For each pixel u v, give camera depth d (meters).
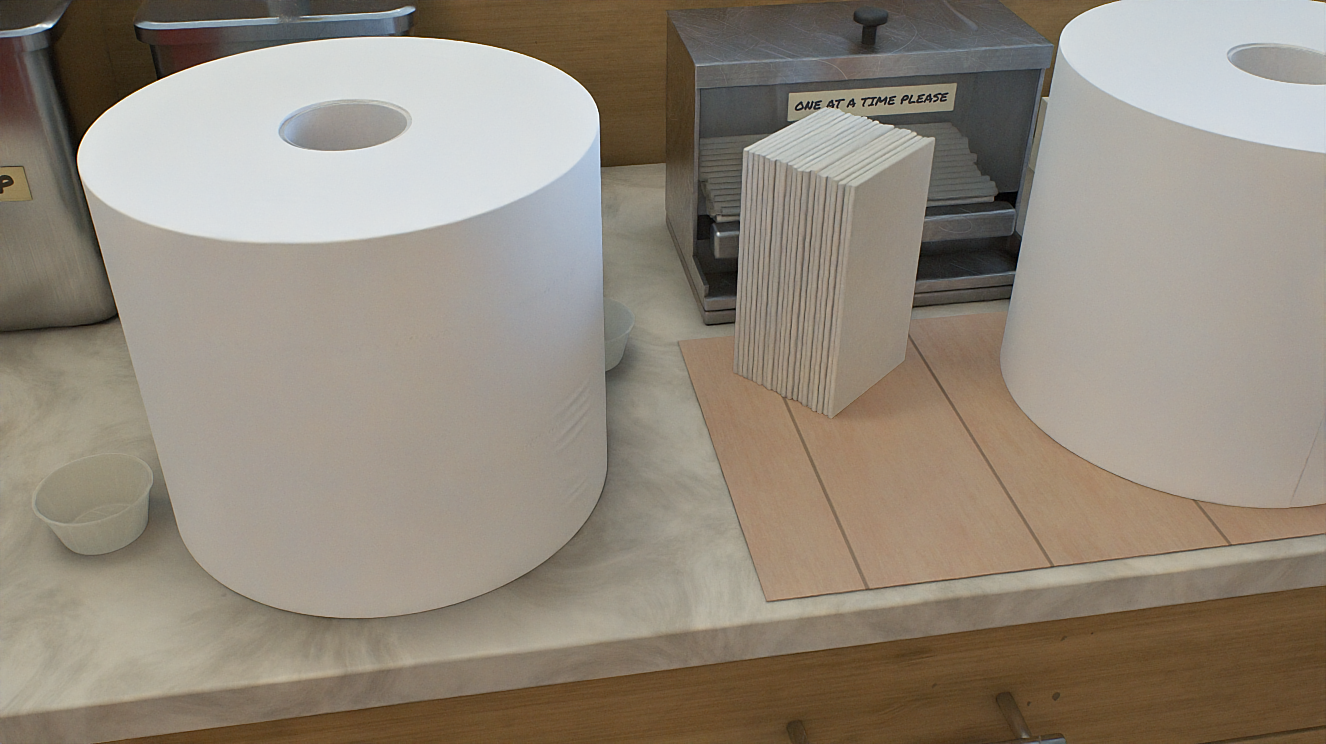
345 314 0.545
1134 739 0.790
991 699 0.742
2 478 0.740
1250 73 0.737
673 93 0.921
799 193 0.729
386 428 0.583
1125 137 0.660
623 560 0.685
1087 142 0.688
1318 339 0.657
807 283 0.759
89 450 0.763
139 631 0.639
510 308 0.583
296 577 0.634
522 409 0.618
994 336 0.874
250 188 0.565
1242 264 0.645
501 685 0.642
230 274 0.535
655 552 0.691
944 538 0.700
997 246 0.955
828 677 0.706
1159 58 0.707
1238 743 0.812
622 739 0.705
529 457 0.637
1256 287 0.649
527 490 0.647
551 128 0.623
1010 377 0.814
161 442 0.640
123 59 0.984
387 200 0.556
